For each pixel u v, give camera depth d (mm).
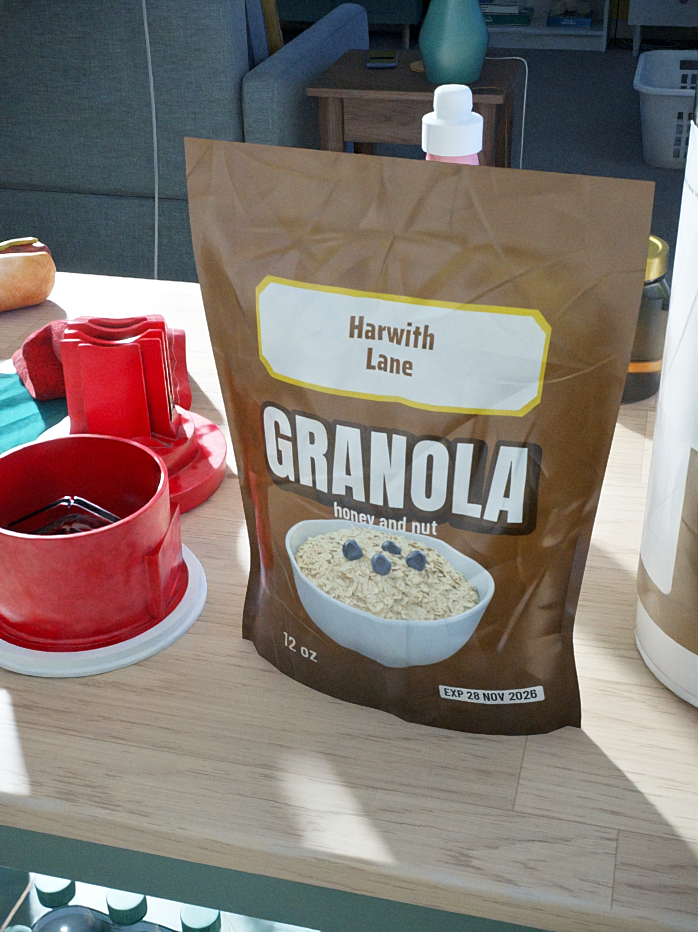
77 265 3120
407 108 2771
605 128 4501
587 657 581
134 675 578
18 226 3106
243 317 496
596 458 475
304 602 534
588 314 444
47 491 642
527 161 4179
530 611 503
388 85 2761
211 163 475
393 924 531
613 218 426
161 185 2951
